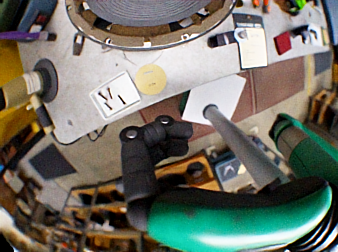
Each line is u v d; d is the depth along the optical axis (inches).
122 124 50.51
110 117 11.86
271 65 49.34
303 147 5.63
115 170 61.42
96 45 9.21
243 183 91.24
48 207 82.62
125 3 5.49
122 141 3.49
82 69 9.85
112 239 35.46
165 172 60.44
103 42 5.25
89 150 53.22
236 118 58.87
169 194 2.32
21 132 20.88
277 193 2.08
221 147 65.76
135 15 5.64
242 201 1.98
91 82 10.68
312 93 63.72
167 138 4.80
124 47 5.74
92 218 43.99
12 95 3.71
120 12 5.32
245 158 19.56
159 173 60.15
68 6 3.47
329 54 50.28
